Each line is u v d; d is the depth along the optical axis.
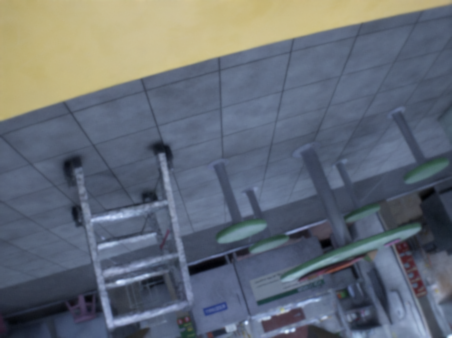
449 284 8.484
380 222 5.421
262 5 0.272
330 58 1.811
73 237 2.956
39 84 0.273
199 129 2.053
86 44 0.254
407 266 5.040
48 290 4.312
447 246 5.753
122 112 1.705
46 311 5.487
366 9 0.307
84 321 5.175
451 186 5.680
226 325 5.068
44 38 0.237
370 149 3.211
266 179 3.088
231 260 5.998
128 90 1.581
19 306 4.674
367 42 1.774
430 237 8.880
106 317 1.851
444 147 3.920
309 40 1.638
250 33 0.296
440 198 5.628
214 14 0.266
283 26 0.299
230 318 5.105
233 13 0.271
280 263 5.347
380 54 1.903
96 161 2.021
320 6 0.289
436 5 0.326
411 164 4.110
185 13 0.258
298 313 8.461
